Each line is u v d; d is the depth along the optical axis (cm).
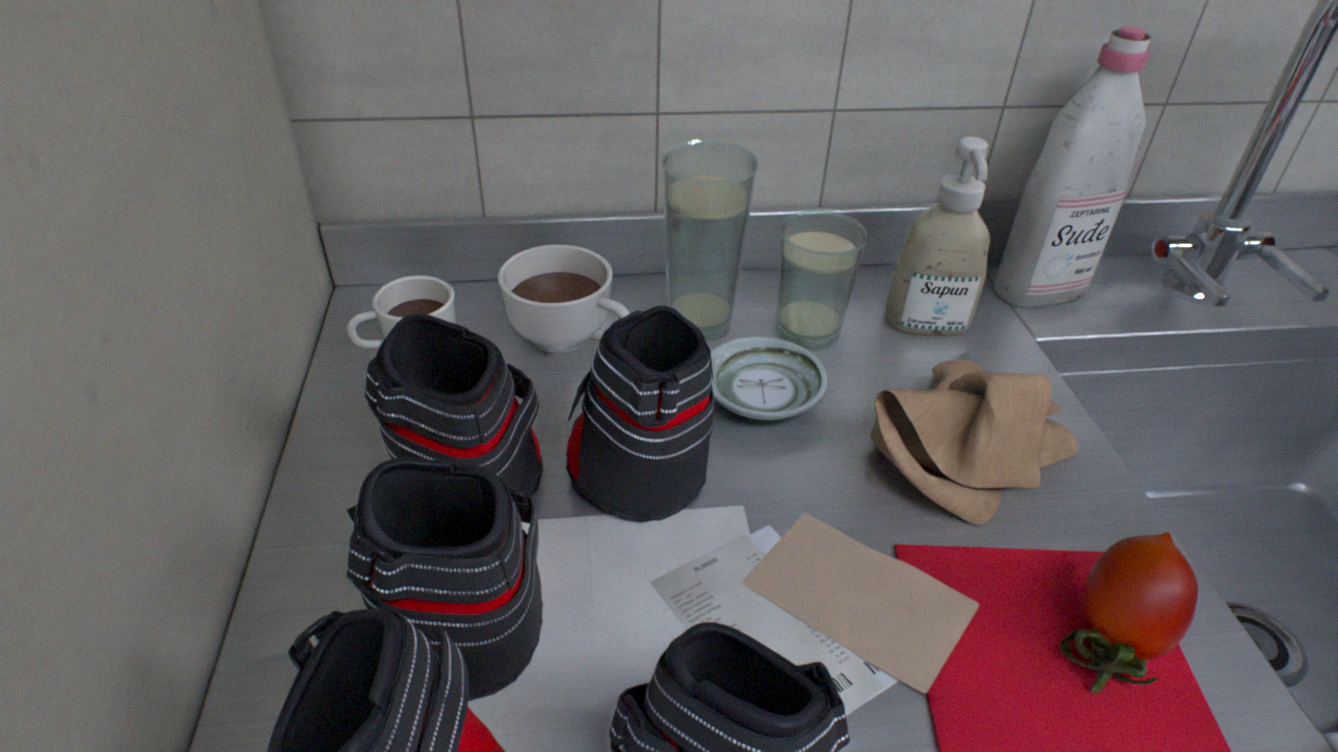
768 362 69.6
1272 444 87.8
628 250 78.9
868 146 76.0
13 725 31.9
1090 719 47.4
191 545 47.2
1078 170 69.9
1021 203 74.4
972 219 68.7
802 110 73.2
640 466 53.5
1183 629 47.0
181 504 46.3
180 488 46.2
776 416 62.9
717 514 58.4
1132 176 81.2
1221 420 84.5
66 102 37.5
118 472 40.1
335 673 38.5
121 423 40.6
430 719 35.8
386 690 33.4
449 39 66.1
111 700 38.5
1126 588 47.2
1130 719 47.5
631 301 77.4
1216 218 76.7
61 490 35.6
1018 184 80.3
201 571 48.2
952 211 68.4
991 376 58.9
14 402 32.9
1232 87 76.6
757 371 68.9
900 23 69.5
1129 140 69.4
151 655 42.2
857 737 46.6
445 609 42.6
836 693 34.6
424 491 44.2
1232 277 83.6
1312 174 83.5
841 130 74.8
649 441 52.0
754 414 62.9
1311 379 82.3
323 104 68.1
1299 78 68.1
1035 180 72.4
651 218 77.1
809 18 68.4
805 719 32.8
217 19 54.8
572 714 47.1
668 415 50.8
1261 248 78.2
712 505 59.0
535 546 46.6
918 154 77.1
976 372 60.1
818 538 57.0
